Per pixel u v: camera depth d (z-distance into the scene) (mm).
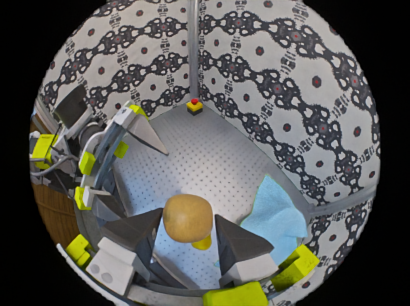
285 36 86
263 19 79
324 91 102
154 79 375
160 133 484
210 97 528
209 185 361
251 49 199
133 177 357
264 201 307
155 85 403
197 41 301
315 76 102
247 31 151
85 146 62
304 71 122
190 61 401
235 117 473
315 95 135
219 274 171
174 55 335
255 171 392
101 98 240
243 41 192
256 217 248
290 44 96
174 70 405
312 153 223
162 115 562
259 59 209
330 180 163
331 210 130
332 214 118
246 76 292
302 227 170
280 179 370
